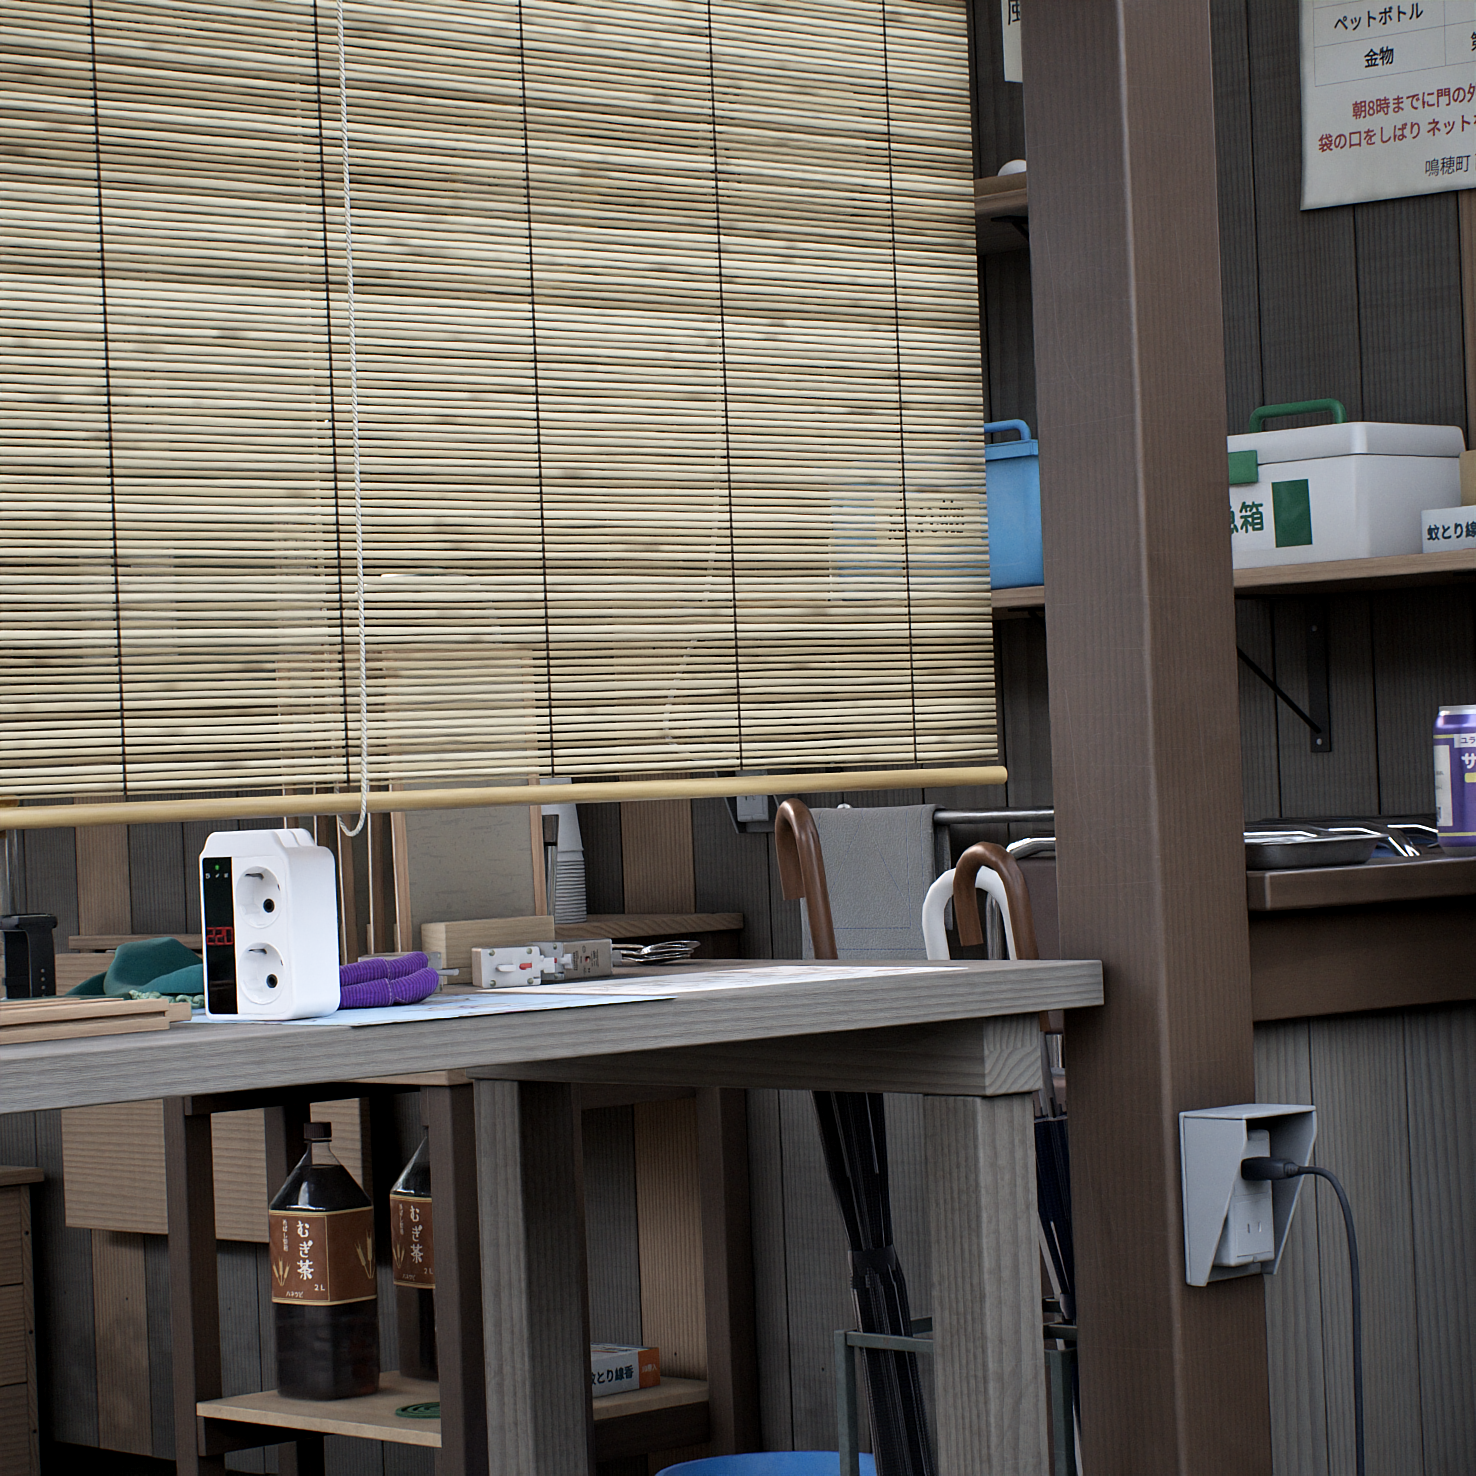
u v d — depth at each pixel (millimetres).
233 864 2840
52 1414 5806
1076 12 3220
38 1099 2573
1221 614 3243
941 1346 3197
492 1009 2854
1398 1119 3440
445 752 3325
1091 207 3214
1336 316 4133
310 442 2733
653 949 3469
